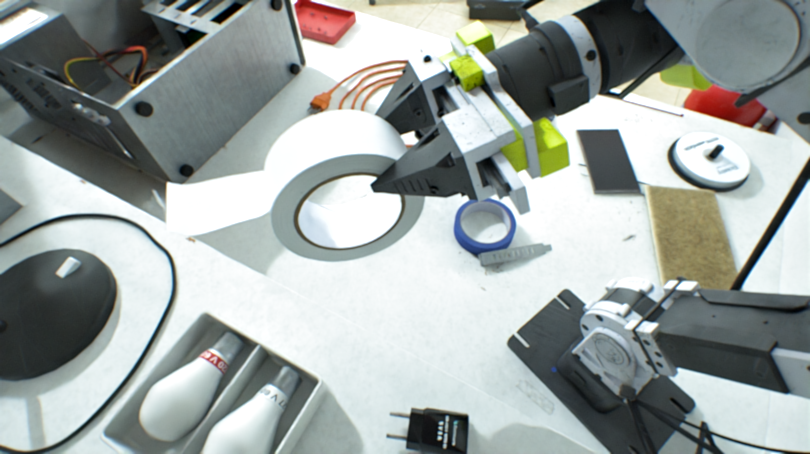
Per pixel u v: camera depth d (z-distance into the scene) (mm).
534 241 676
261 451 352
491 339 593
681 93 1999
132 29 962
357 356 436
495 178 238
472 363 576
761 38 193
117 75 919
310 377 417
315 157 268
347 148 270
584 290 629
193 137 731
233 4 827
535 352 571
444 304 622
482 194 261
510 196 238
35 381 429
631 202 713
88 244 515
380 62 917
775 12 184
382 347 440
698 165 726
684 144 753
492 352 583
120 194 745
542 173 261
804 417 477
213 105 742
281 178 278
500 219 700
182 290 480
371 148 275
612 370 456
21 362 422
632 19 258
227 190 304
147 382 397
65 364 437
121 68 932
